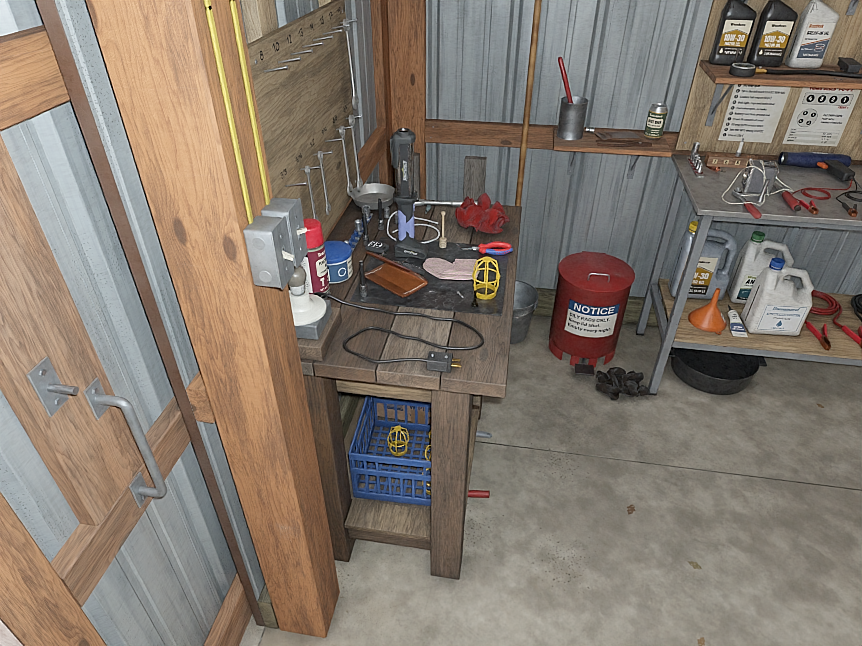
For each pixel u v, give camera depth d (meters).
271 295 1.018
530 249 2.690
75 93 0.783
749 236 2.481
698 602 1.709
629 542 1.866
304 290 1.253
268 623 1.632
